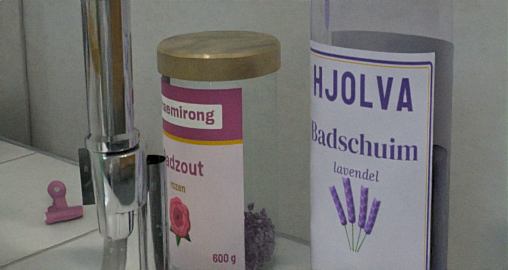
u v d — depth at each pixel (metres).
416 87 0.473
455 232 0.633
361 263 0.506
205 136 0.567
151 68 0.836
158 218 0.492
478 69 0.600
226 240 0.580
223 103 0.561
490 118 0.600
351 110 0.492
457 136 0.620
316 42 0.505
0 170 0.825
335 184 0.508
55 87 0.950
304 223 0.732
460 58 0.608
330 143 0.506
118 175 0.457
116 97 0.455
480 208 0.616
